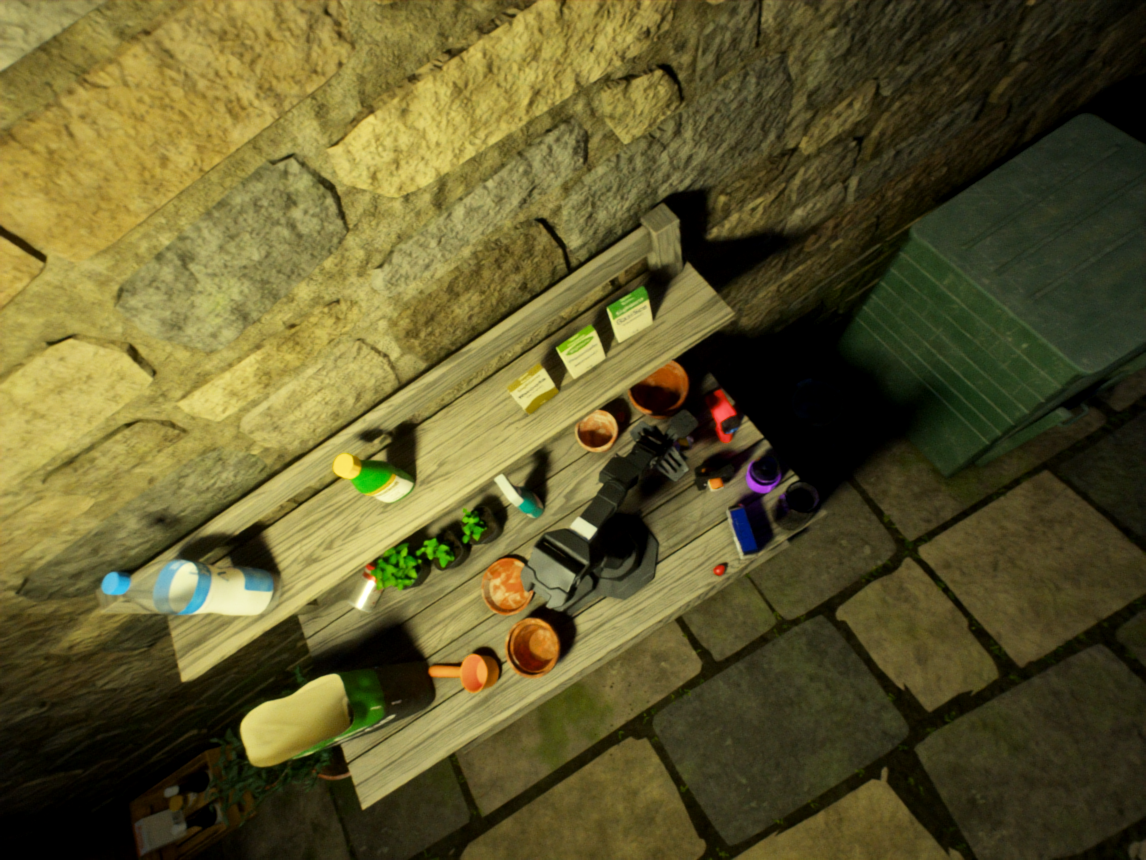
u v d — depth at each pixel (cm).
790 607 197.5
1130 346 125.1
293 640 185.3
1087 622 174.1
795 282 160.7
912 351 175.3
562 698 208.1
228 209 63.2
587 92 75.6
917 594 188.5
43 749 153.7
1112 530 179.8
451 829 204.1
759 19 80.5
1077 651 172.5
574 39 67.1
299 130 60.9
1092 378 146.6
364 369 96.1
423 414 116.2
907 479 200.5
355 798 216.7
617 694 203.5
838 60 94.4
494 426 110.4
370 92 61.5
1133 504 180.5
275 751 115.0
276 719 118.9
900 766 175.2
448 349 103.5
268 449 101.5
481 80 65.4
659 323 107.9
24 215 53.8
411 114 64.5
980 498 192.6
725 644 199.3
